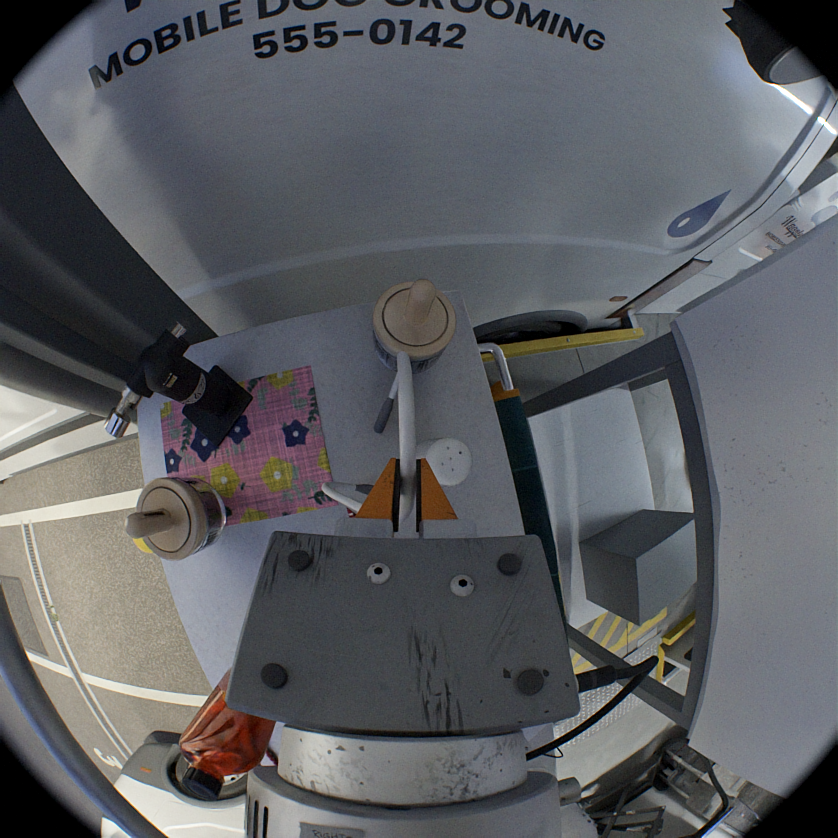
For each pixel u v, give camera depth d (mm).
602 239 668
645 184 448
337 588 72
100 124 123
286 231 465
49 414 645
